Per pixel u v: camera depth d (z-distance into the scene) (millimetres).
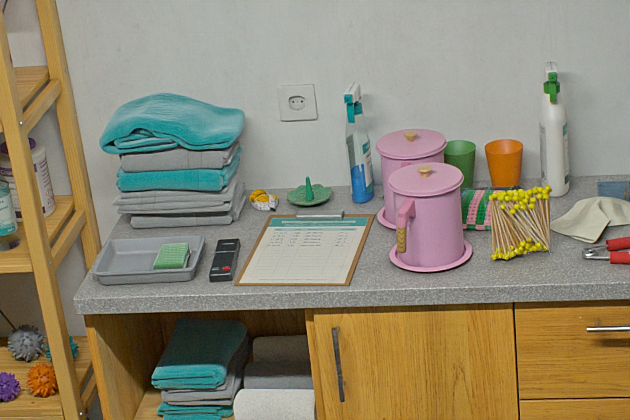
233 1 3101
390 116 3174
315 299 2798
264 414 3047
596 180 3130
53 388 3253
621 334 2776
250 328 3409
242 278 2862
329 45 3119
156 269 2867
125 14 3143
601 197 2942
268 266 2899
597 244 2855
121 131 3030
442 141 2960
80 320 3500
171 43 3160
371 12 3075
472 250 2884
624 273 2735
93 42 3180
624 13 3011
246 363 3252
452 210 2787
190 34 3145
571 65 3074
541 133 3035
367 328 2837
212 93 3200
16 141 2900
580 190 3091
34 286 3474
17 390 3254
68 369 3129
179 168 3054
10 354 3458
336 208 3129
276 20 3108
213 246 3017
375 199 3152
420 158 2925
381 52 3112
